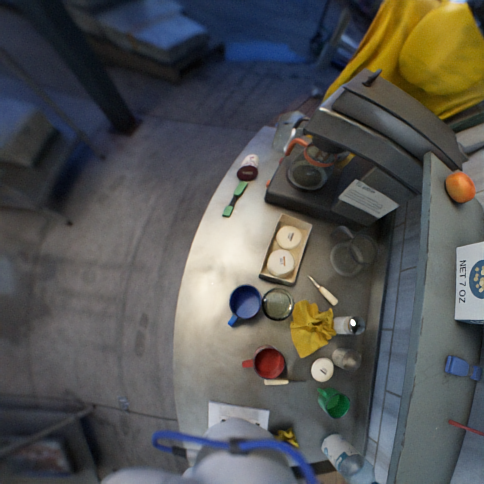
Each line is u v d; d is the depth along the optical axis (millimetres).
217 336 423
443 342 289
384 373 643
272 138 367
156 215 507
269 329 516
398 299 619
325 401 578
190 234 778
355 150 268
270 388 530
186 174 548
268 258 456
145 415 625
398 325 609
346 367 648
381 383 650
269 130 342
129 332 542
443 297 280
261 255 471
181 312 346
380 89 135
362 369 714
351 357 669
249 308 470
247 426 133
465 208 319
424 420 280
